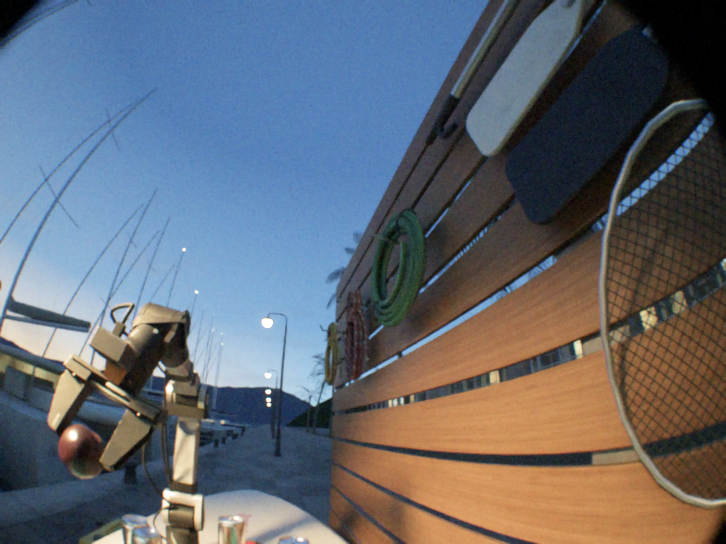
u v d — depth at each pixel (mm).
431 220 634
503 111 289
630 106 77
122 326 229
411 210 620
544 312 301
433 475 503
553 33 116
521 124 301
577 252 242
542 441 270
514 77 239
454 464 446
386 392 816
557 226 272
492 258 415
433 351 588
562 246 273
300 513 911
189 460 505
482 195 436
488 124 333
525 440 300
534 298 320
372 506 772
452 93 414
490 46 268
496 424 366
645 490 98
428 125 634
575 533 164
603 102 111
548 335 291
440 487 469
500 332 388
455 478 433
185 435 527
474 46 351
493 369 396
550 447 254
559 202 226
